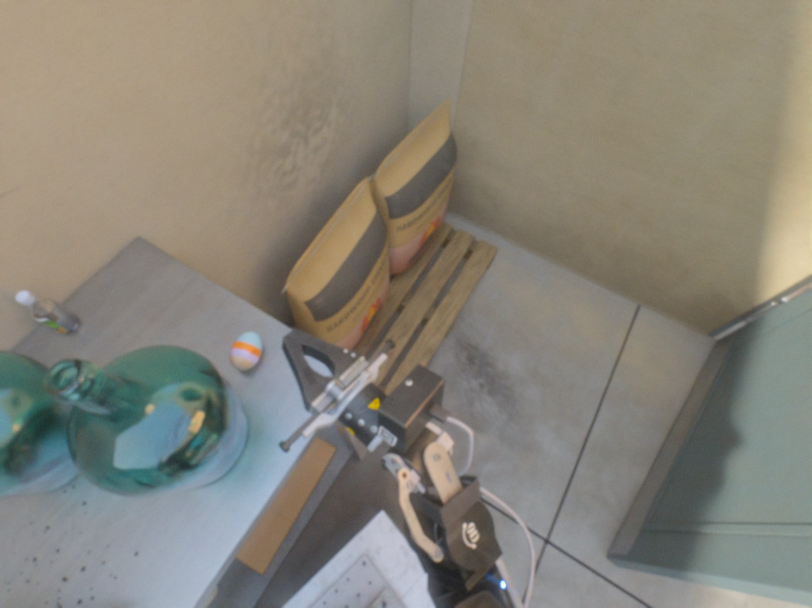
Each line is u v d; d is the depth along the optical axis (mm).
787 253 1234
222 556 564
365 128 1381
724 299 1479
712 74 1000
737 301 1456
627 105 1155
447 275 1656
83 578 551
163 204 834
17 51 531
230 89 841
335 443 1238
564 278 1765
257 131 962
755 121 1026
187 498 596
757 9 874
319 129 1164
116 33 617
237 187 993
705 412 1335
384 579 872
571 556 1324
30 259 665
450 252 1706
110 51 622
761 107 998
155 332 712
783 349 1178
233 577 1083
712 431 1224
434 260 1799
